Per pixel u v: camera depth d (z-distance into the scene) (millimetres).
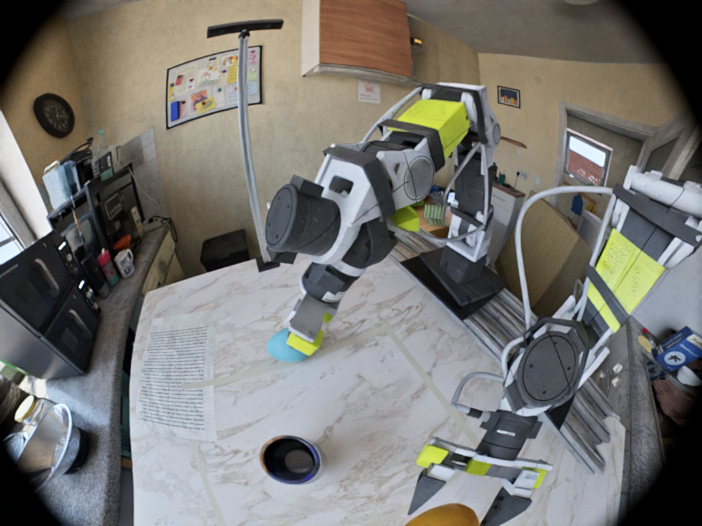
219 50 614
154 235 870
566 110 684
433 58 1129
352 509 129
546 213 1058
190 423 212
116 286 525
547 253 993
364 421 253
